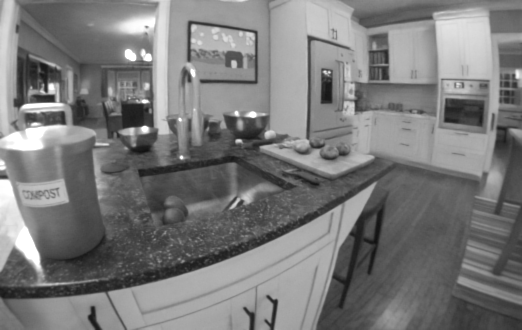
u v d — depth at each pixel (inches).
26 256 7.78
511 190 56.70
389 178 101.20
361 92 131.37
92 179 11.79
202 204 31.63
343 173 24.52
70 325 7.91
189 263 11.33
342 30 106.80
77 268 8.61
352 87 109.34
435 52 103.47
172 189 29.18
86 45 223.83
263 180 27.98
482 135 74.65
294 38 98.29
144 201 18.23
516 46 117.82
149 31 199.04
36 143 8.16
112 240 12.02
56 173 8.93
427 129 104.27
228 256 12.87
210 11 93.76
